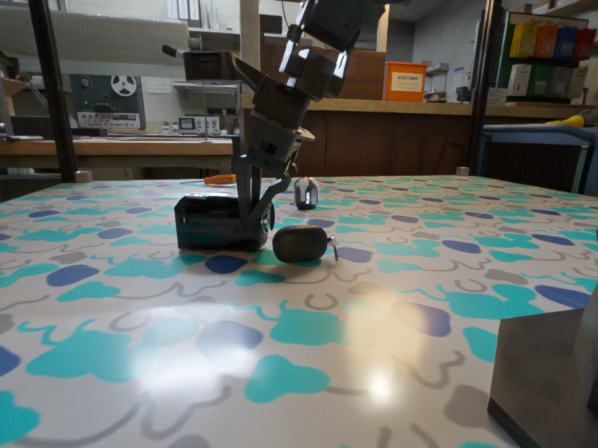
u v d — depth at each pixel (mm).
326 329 237
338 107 1212
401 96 1262
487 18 1015
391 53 6016
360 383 186
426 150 1367
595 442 141
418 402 173
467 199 721
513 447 149
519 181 1506
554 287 307
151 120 3188
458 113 1319
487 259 375
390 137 1319
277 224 502
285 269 339
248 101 1141
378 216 561
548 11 3237
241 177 326
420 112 1284
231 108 3276
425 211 602
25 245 394
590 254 395
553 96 1468
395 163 1353
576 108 1441
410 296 287
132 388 179
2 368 192
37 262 345
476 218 558
